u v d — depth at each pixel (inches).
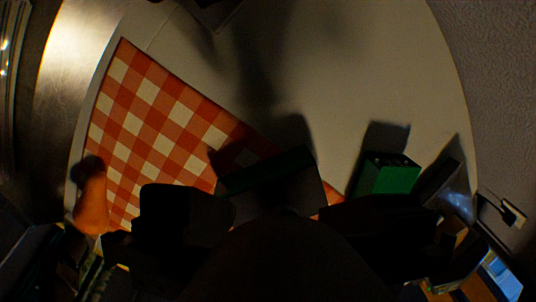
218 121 8.67
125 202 10.24
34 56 3.99
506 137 7.43
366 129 9.69
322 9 6.89
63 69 5.33
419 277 2.32
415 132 10.14
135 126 8.27
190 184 10.06
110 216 10.68
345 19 7.13
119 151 8.71
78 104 7.09
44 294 4.74
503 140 7.88
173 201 3.25
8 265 25.18
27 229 30.51
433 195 10.80
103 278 53.75
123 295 60.17
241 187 8.38
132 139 8.53
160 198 3.25
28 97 4.63
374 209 3.16
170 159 9.27
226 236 2.12
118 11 5.61
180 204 3.24
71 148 8.20
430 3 6.77
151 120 8.26
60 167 8.18
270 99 8.53
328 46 7.66
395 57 8.03
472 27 5.42
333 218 4.85
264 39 7.33
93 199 8.14
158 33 6.63
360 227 3.58
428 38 7.56
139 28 6.35
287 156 9.11
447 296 17.44
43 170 7.11
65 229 9.74
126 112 7.88
